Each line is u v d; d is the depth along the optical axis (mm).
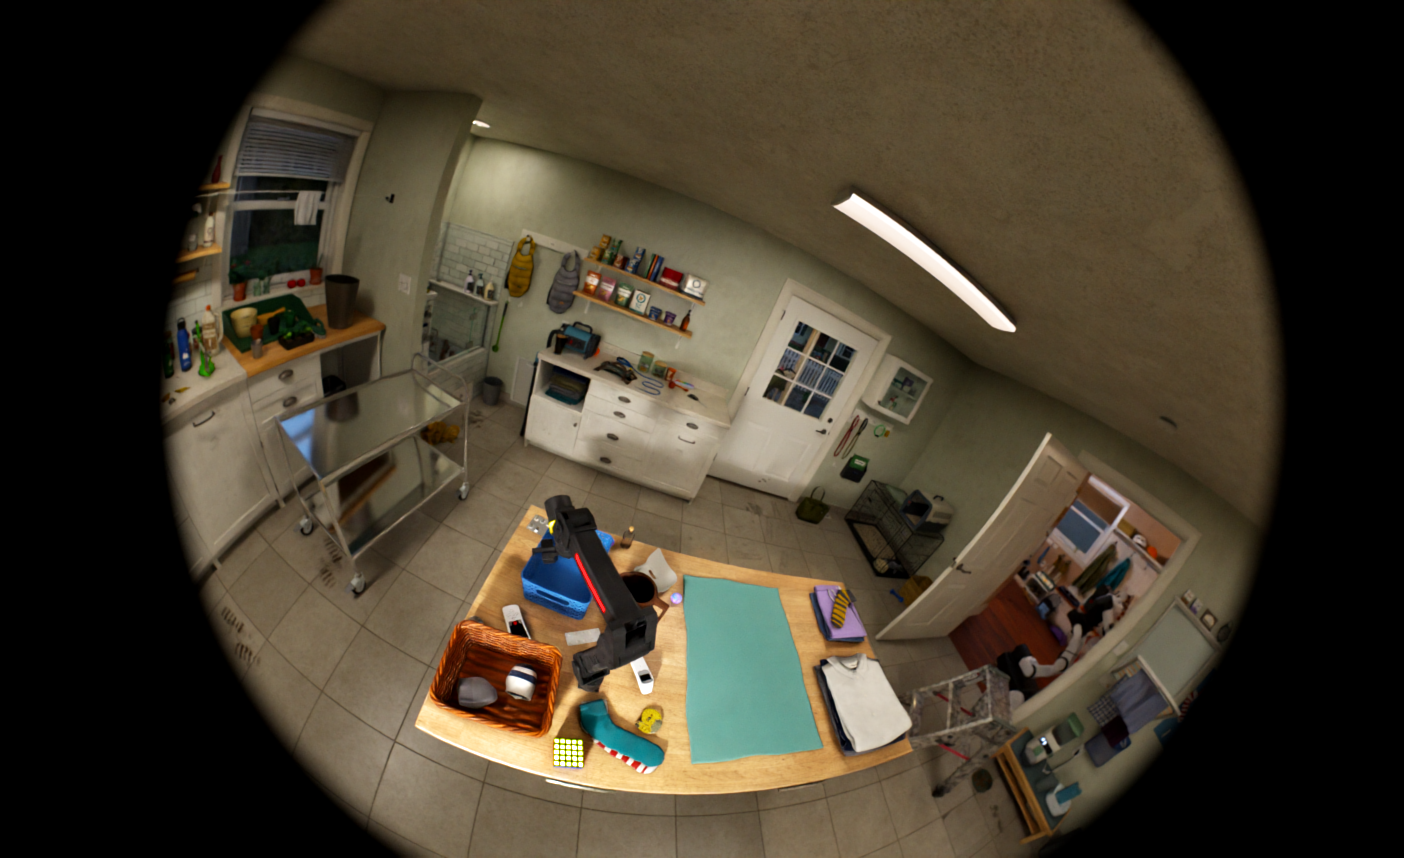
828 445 3282
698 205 2364
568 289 2445
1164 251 249
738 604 986
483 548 1456
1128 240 331
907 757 1026
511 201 2163
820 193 1253
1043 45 152
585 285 2413
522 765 309
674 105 911
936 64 329
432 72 694
